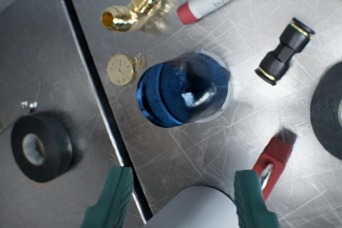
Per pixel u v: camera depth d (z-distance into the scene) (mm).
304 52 257
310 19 251
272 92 272
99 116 342
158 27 299
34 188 402
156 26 300
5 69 384
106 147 346
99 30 323
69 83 349
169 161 321
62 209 389
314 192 274
